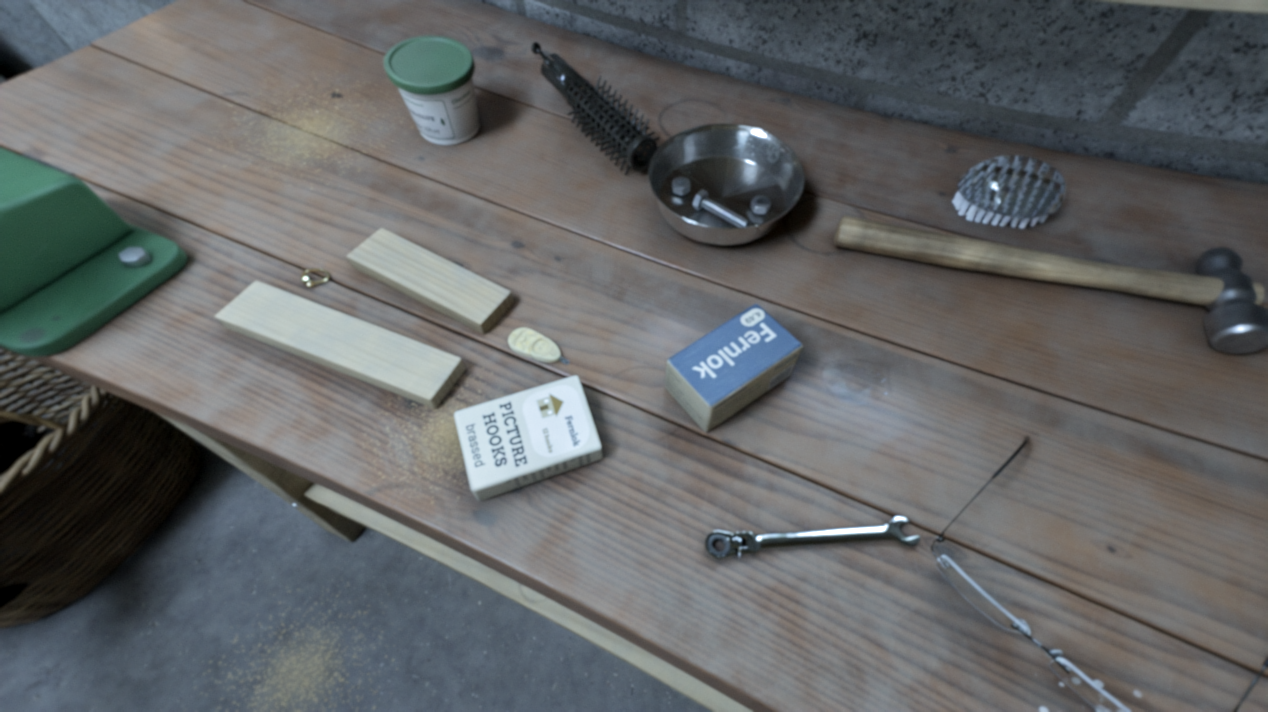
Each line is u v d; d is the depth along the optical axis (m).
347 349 0.499
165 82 0.706
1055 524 0.439
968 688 0.384
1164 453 0.470
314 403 0.490
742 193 0.610
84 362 0.510
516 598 1.020
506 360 0.513
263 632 1.233
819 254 0.581
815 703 0.377
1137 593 0.416
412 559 1.302
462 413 0.459
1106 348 0.520
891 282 0.561
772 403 0.490
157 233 0.586
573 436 0.448
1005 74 0.630
